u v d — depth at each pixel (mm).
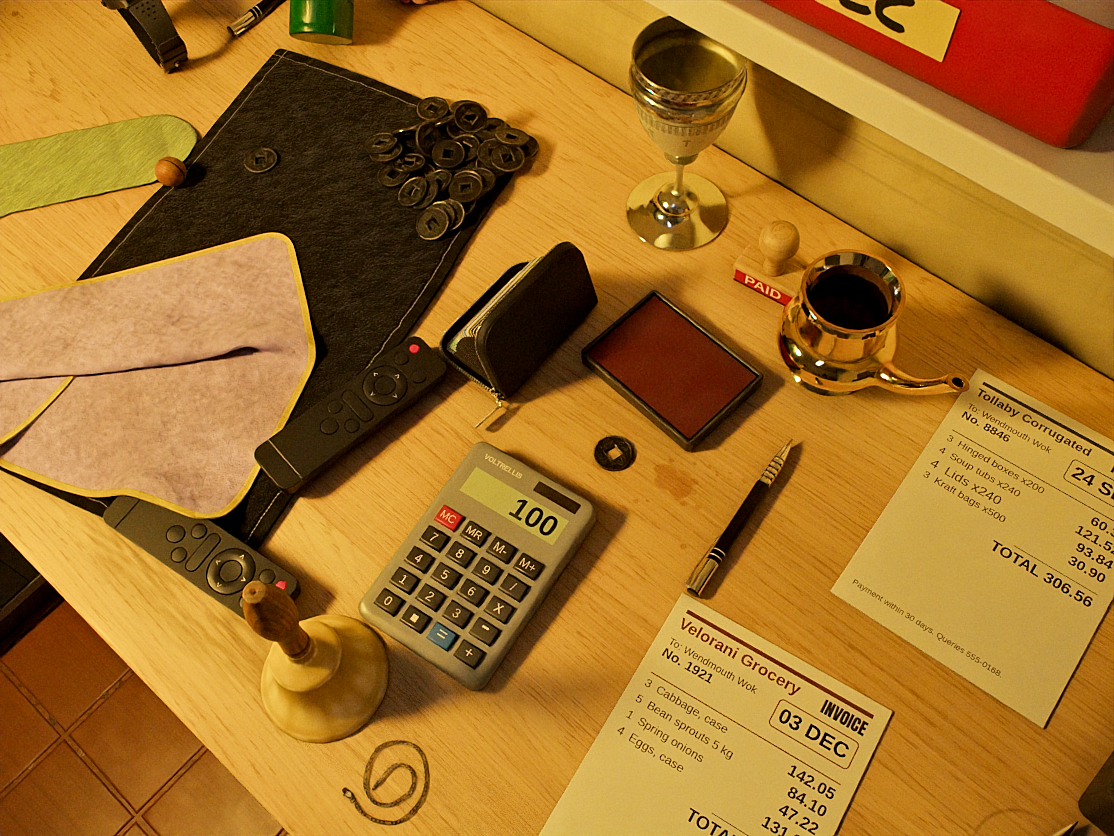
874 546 717
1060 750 650
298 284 836
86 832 1362
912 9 357
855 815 638
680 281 830
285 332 800
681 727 665
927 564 709
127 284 844
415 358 784
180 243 864
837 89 394
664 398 766
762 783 647
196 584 703
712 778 650
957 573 705
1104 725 656
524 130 912
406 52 964
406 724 676
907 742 656
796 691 673
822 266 726
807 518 730
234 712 684
